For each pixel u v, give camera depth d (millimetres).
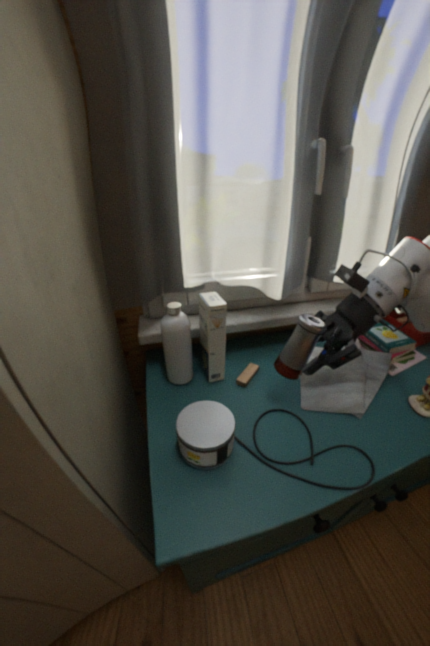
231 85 370
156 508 285
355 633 508
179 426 344
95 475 263
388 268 344
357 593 546
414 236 627
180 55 311
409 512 686
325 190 503
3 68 165
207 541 247
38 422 173
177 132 380
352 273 332
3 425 148
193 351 651
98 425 325
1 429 150
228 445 334
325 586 550
